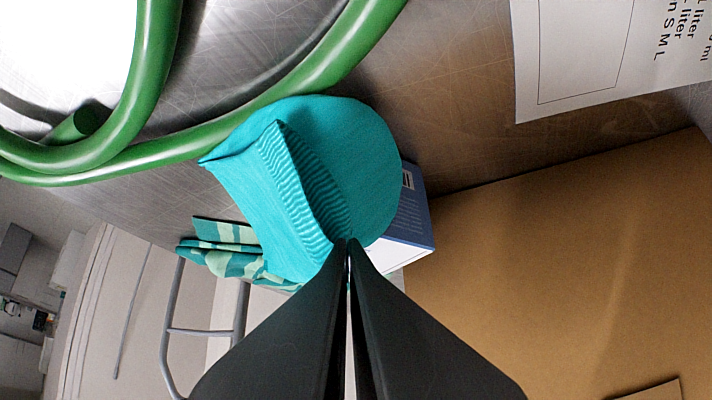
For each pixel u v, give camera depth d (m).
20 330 2.234
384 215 0.121
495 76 0.110
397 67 0.110
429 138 0.147
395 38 0.098
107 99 0.109
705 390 0.060
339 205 0.099
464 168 0.169
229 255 0.261
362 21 0.077
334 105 0.099
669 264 0.098
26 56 0.074
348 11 0.078
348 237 0.100
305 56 0.105
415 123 0.138
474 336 0.142
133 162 0.124
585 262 0.127
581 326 0.114
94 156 0.105
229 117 0.117
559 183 0.155
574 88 0.108
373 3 0.072
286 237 0.123
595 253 0.126
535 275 0.140
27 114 0.103
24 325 2.314
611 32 0.079
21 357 1.995
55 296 2.585
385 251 0.137
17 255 2.001
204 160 0.125
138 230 0.242
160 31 0.071
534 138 0.143
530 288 0.138
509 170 0.170
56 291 2.640
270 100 0.107
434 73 0.112
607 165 0.141
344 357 0.077
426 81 0.116
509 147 0.151
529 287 0.139
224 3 0.081
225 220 0.225
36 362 2.163
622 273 0.113
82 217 1.918
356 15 0.076
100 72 0.095
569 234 0.139
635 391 0.083
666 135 0.122
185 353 1.944
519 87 0.113
